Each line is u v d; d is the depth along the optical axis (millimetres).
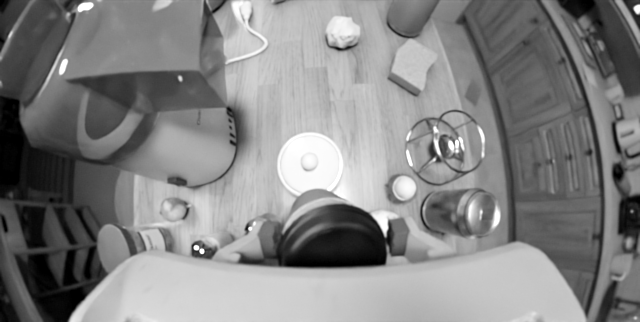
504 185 1230
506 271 55
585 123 494
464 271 62
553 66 648
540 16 619
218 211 328
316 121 351
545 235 759
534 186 898
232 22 397
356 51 375
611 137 361
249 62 375
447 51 1430
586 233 454
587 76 415
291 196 331
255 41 384
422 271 68
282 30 388
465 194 221
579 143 549
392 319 52
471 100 1351
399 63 340
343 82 364
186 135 211
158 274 70
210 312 57
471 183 327
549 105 742
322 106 356
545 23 603
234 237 320
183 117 201
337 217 106
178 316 53
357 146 343
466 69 1400
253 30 381
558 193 697
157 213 328
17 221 434
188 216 327
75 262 921
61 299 828
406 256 108
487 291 51
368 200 327
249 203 330
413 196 305
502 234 1165
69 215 990
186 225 324
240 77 370
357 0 402
